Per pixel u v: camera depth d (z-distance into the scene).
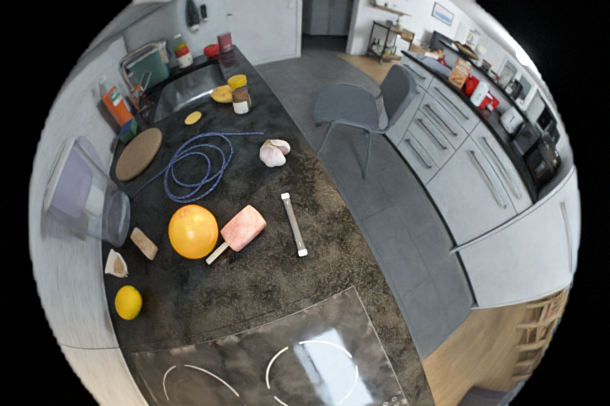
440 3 1.038
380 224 1.307
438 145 1.034
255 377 0.230
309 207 0.343
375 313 0.277
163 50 0.324
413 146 1.271
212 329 0.257
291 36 1.929
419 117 1.074
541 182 0.404
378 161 1.518
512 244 0.628
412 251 1.237
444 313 1.054
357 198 1.377
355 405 0.208
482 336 0.927
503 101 0.610
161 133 0.417
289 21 1.664
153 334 0.237
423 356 0.936
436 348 0.949
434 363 0.900
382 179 1.451
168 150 0.394
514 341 0.793
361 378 0.231
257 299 0.282
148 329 0.239
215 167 0.372
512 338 0.821
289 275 0.298
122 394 0.108
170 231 0.240
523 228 0.531
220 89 0.421
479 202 0.858
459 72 0.591
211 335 0.253
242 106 0.409
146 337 0.231
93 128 0.273
